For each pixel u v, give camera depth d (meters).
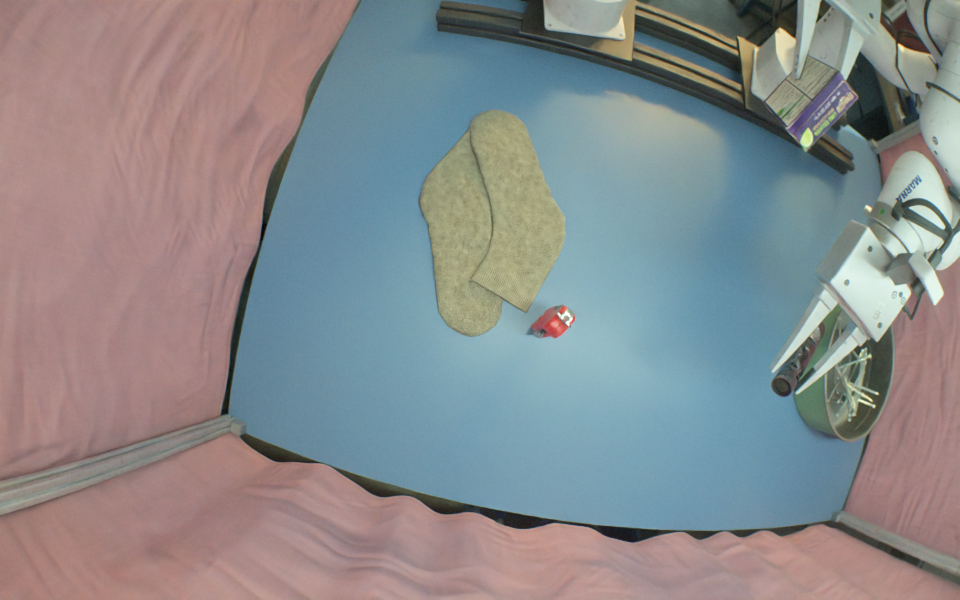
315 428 0.489
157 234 0.310
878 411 0.406
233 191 0.435
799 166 0.521
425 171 0.517
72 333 0.212
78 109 0.163
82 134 0.179
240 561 0.237
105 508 0.200
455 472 0.485
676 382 0.493
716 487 0.479
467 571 0.339
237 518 0.300
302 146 0.521
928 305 0.371
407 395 0.493
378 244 0.509
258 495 0.361
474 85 0.528
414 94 0.527
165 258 0.333
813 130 0.198
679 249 0.508
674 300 0.502
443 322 0.500
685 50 0.537
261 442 0.821
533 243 0.500
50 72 0.109
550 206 0.504
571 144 0.520
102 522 0.182
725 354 0.496
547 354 0.497
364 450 0.487
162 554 0.198
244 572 0.228
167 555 0.200
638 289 0.504
